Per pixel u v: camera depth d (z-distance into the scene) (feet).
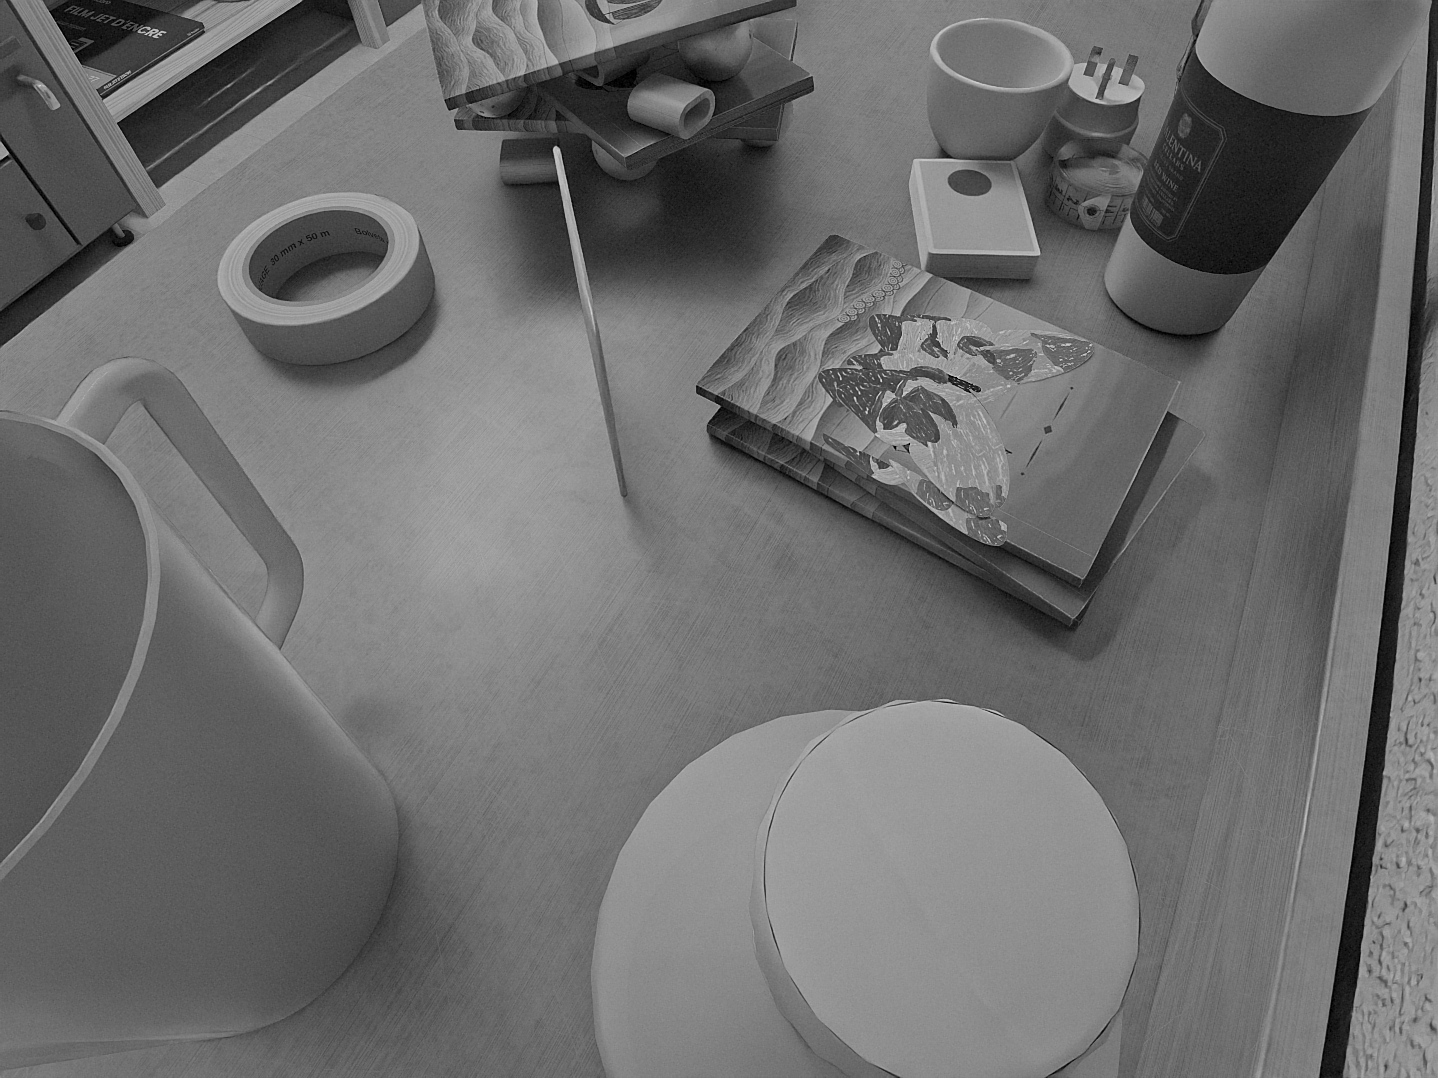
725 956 0.322
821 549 1.283
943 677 1.171
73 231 5.738
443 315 1.560
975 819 0.250
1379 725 0.945
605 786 1.094
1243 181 1.243
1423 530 1.027
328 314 1.424
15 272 5.500
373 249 1.645
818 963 0.230
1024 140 1.678
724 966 0.322
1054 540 1.173
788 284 1.451
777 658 1.188
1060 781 0.256
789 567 1.267
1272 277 1.604
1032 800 0.253
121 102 5.942
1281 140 1.176
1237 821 0.943
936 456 1.249
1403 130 1.427
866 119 1.885
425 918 1.009
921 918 0.235
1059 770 0.257
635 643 1.202
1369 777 0.920
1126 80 1.708
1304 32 1.063
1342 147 1.202
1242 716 1.056
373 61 7.545
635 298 1.578
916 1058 0.217
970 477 1.228
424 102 1.941
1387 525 0.987
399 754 1.118
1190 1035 0.831
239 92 7.317
